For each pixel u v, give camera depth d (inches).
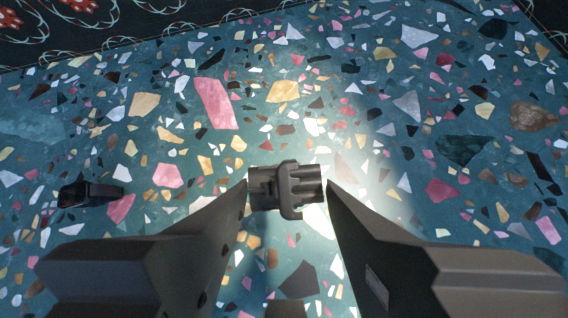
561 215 8.30
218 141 9.95
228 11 11.87
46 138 10.38
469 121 9.76
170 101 10.80
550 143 9.26
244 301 7.78
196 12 11.46
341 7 12.47
